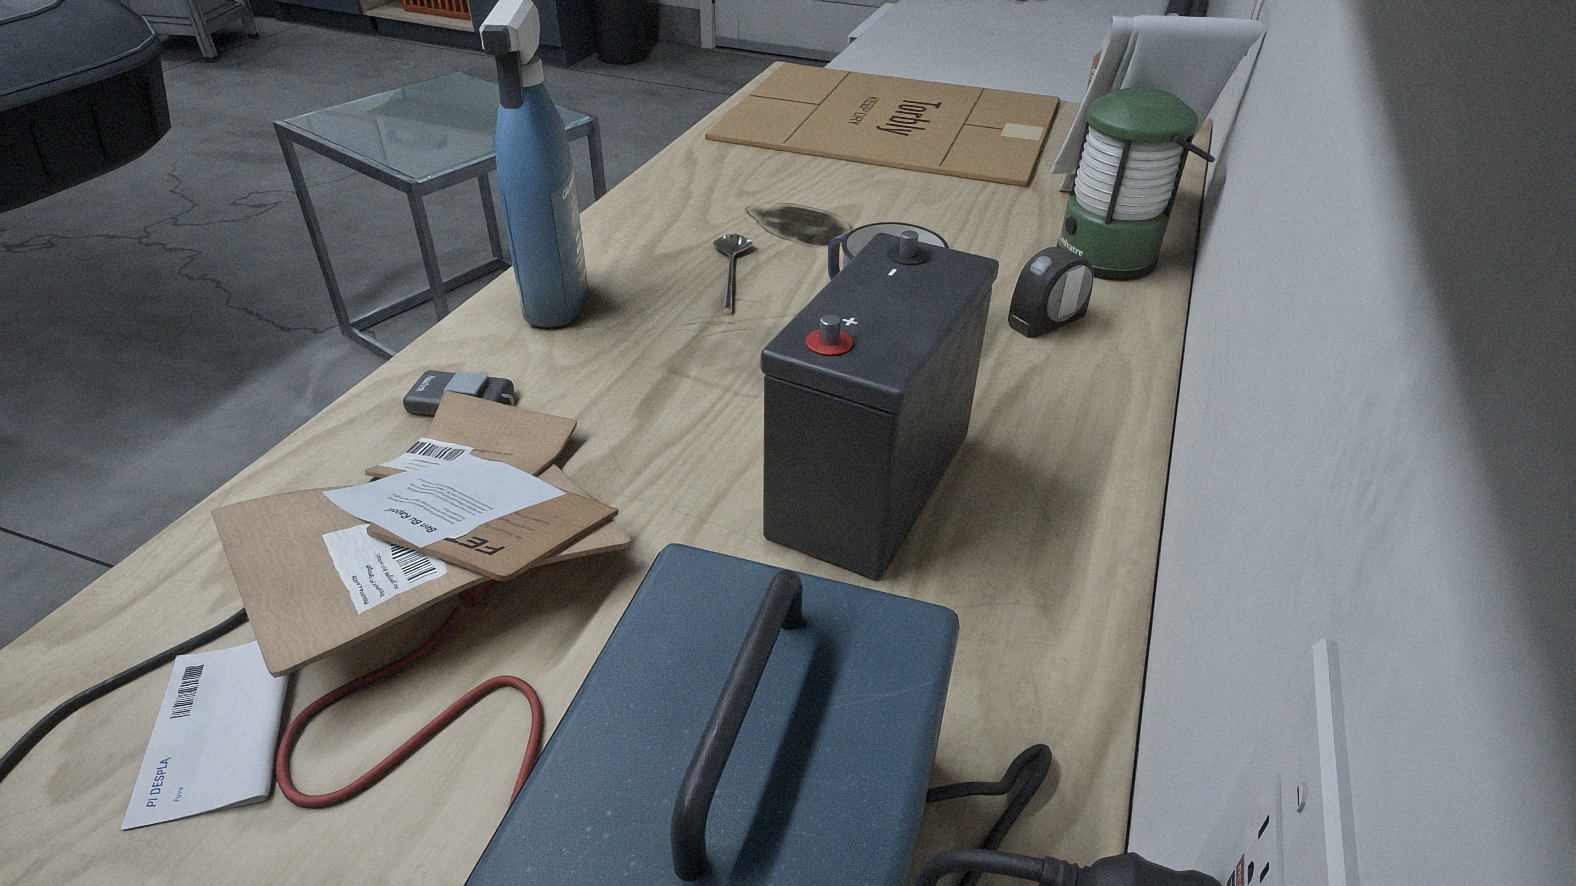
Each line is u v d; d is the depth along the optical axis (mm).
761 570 461
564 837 355
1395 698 204
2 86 1561
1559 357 172
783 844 354
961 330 613
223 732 523
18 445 2128
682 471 703
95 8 1744
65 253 2802
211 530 648
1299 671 257
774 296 905
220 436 2164
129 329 2499
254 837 481
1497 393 193
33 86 1590
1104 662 573
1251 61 960
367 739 524
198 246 2856
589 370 803
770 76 1376
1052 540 653
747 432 741
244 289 2669
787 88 1337
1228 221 771
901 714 398
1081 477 706
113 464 2084
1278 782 250
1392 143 326
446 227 2990
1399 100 333
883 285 616
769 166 1145
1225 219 798
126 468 2074
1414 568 211
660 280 925
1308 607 281
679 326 860
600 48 4239
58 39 1654
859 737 389
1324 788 218
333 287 2397
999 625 593
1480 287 216
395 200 3132
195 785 500
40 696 545
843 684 410
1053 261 829
